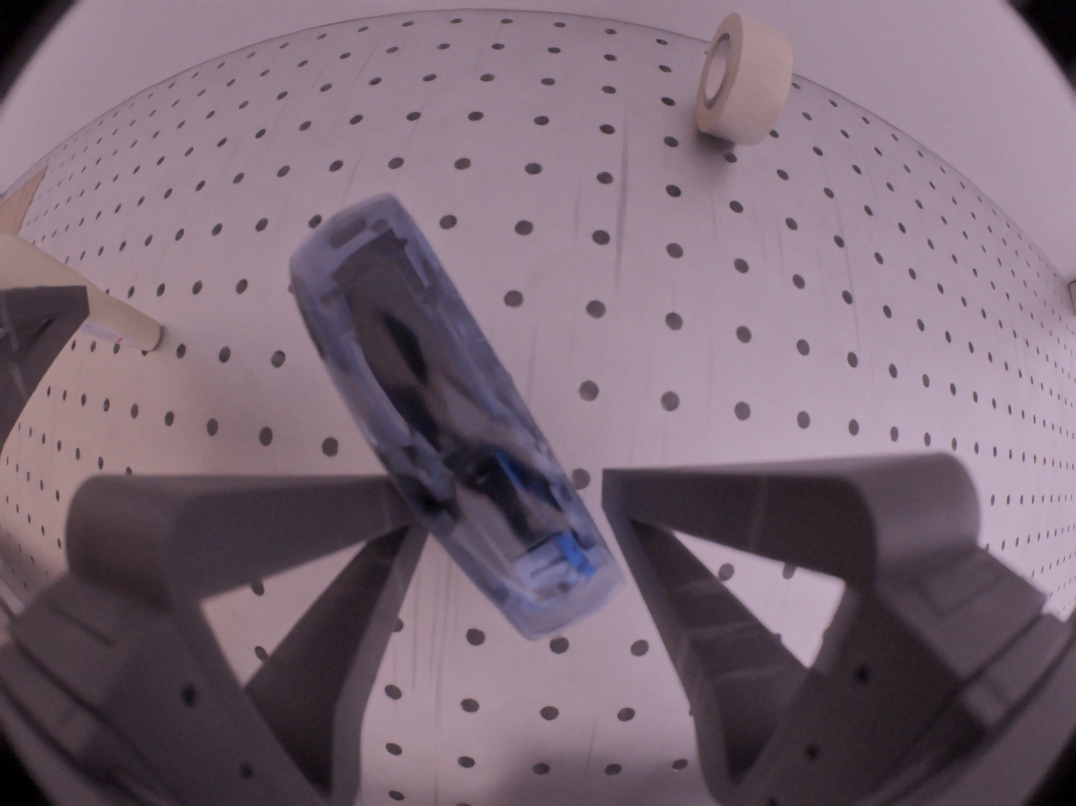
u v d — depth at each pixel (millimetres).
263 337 128
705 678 51
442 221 138
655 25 151
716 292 136
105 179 134
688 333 134
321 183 135
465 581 123
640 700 120
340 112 140
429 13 150
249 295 130
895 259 144
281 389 127
